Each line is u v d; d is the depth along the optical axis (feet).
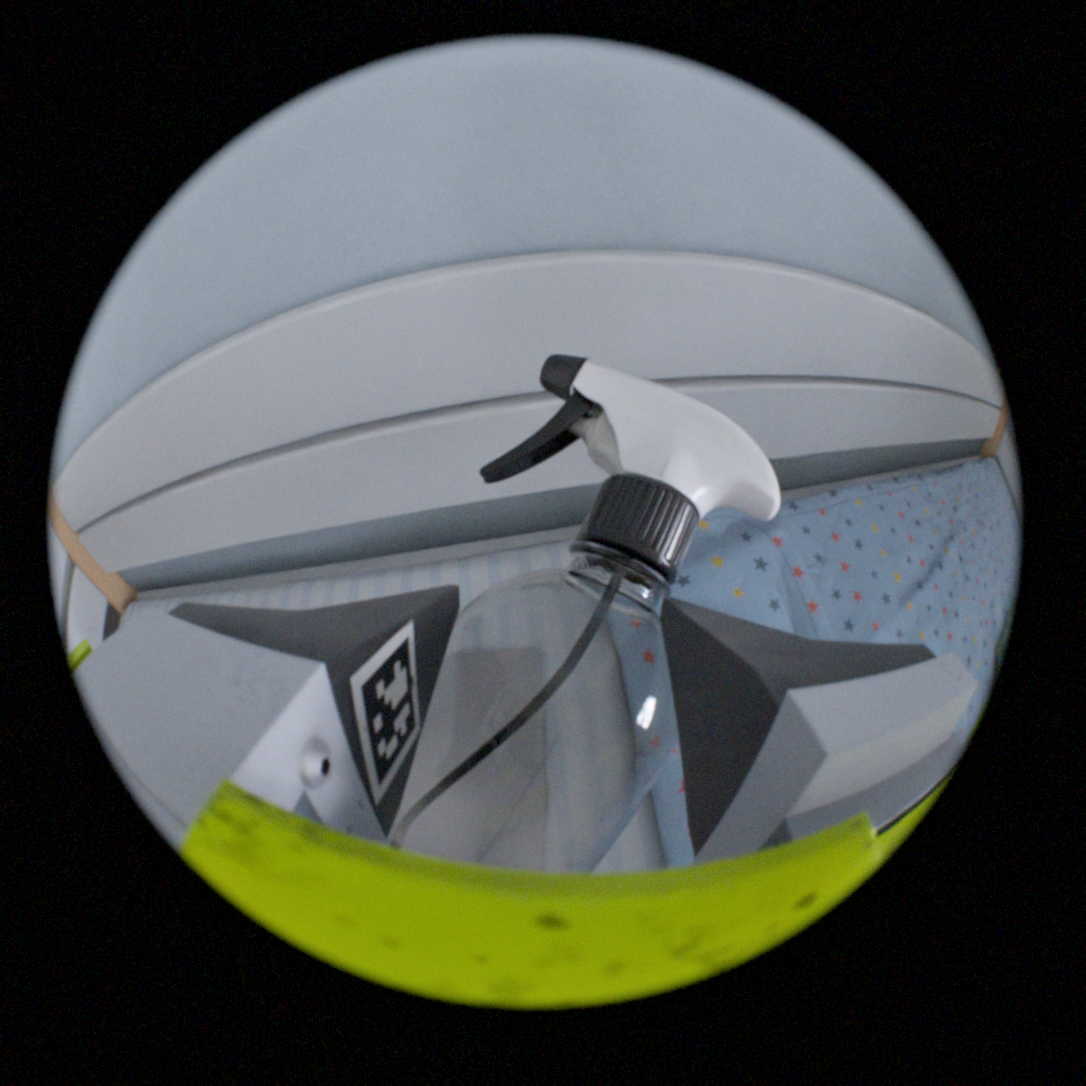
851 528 1.279
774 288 0.822
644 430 0.401
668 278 0.807
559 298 0.831
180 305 0.677
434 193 0.693
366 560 1.602
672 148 0.625
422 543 1.735
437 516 1.610
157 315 0.654
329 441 1.054
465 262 0.857
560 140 0.615
